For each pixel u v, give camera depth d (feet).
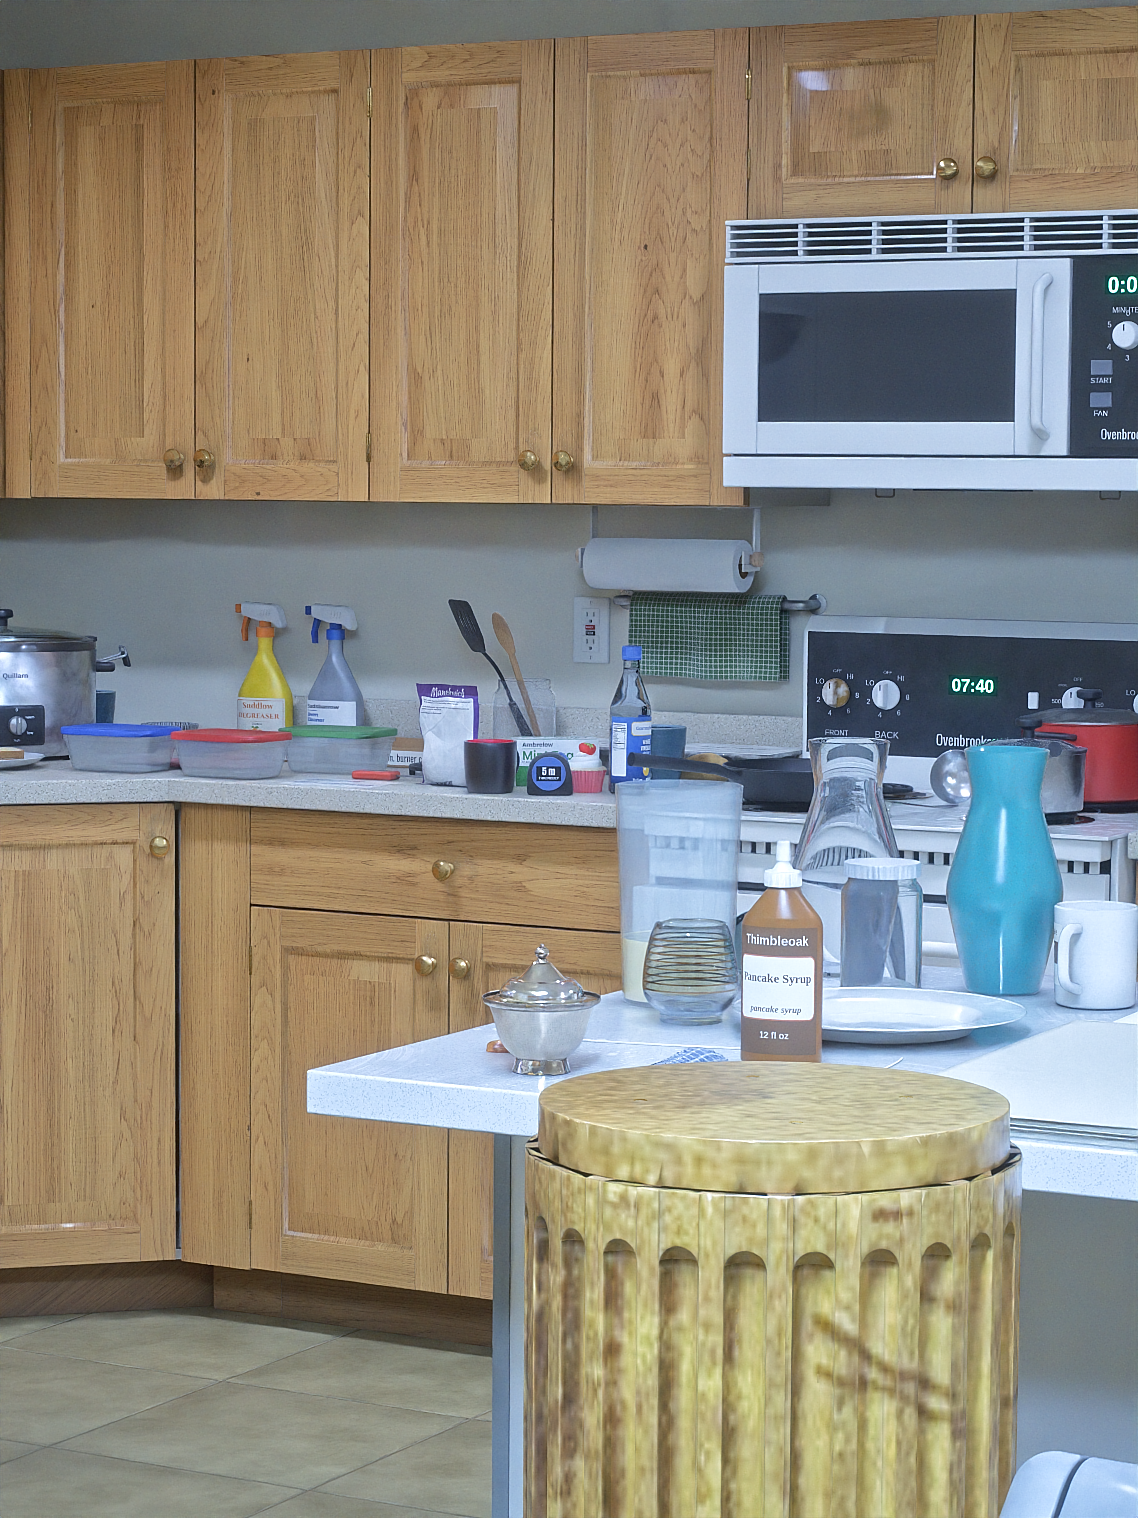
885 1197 7.764
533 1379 8.165
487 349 19.977
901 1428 7.825
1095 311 17.967
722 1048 10.769
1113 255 17.999
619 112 19.491
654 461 19.556
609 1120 7.978
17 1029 19.897
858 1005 11.389
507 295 19.911
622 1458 7.943
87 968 19.976
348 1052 19.646
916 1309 7.820
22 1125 19.946
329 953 19.684
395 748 20.757
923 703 19.636
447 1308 19.817
